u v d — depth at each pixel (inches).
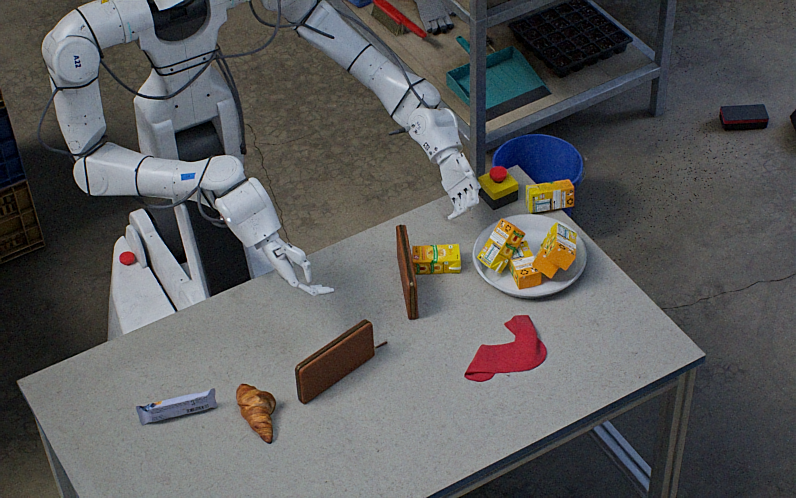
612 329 125.29
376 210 178.02
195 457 117.33
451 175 131.07
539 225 133.50
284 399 121.17
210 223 136.73
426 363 123.35
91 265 173.11
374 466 116.11
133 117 191.83
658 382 121.68
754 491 147.64
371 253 132.63
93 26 117.53
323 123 189.69
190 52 123.69
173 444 118.31
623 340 124.38
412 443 117.56
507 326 125.62
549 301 127.79
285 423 119.42
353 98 193.02
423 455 116.70
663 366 122.25
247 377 122.95
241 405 118.80
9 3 210.54
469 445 117.23
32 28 206.17
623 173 181.09
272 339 125.82
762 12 202.98
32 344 164.75
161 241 149.42
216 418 120.02
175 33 121.82
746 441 152.00
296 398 121.20
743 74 193.72
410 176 182.06
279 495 114.48
